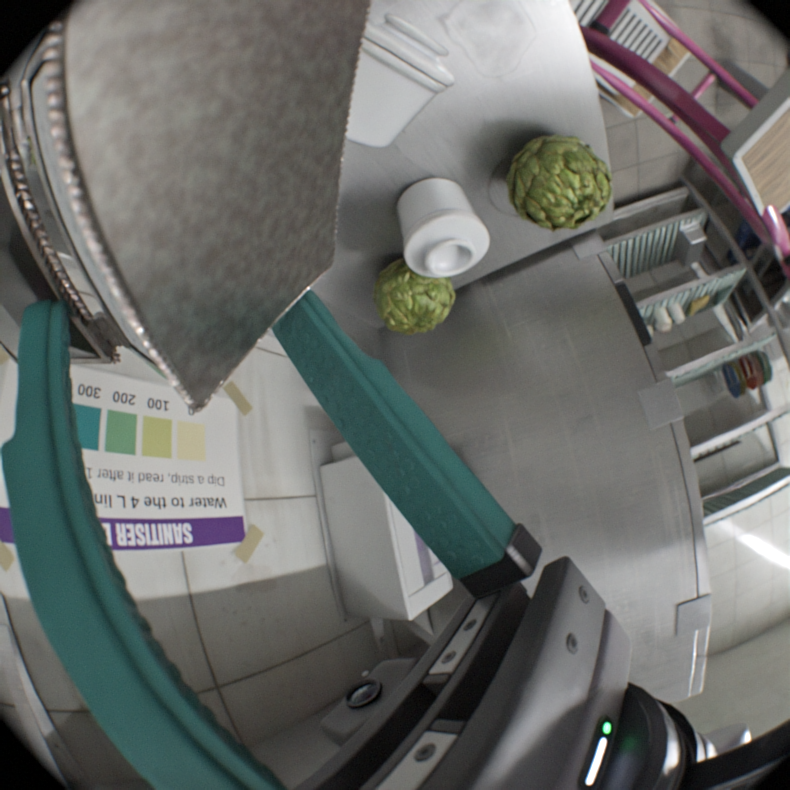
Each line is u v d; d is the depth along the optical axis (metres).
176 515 0.238
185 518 0.245
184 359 0.050
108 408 0.206
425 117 0.246
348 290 0.513
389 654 0.389
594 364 0.435
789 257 0.232
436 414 0.570
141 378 0.247
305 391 0.455
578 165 0.237
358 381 0.080
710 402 1.261
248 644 0.240
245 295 0.060
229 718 0.172
